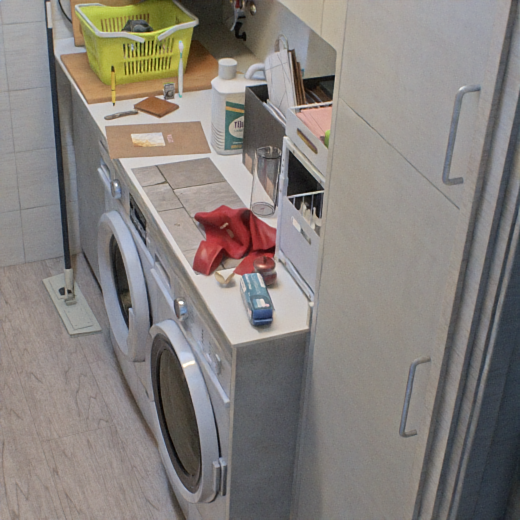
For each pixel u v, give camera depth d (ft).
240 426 8.069
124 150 9.862
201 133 10.225
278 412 8.148
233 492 8.469
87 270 13.516
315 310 7.537
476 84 5.060
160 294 9.443
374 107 6.120
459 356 5.458
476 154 4.960
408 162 5.866
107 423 11.145
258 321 7.585
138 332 10.077
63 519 10.006
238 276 8.211
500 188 4.769
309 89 9.594
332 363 7.420
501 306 5.030
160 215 8.903
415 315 6.113
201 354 8.438
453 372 5.548
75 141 12.774
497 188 4.778
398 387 6.497
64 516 10.038
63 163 12.996
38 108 12.460
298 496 8.615
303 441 8.265
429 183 5.683
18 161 12.743
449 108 5.355
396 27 5.711
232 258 8.404
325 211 7.052
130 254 9.983
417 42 5.532
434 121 5.516
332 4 7.447
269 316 7.617
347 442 7.426
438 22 5.304
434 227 5.719
